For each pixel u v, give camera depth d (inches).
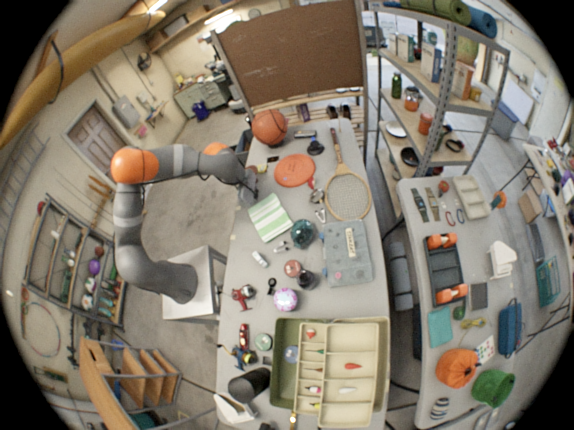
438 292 21.53
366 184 35.22
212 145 27.70
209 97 130.86
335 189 37.36
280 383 22.26
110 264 77.55
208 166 25.32
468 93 18.11
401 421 26.08
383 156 69.56
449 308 20.30
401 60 30.80
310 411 15.80
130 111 88.45
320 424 12.35
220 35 29.45
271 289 29.79
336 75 39.30
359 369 15.66
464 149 30.17
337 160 41.02
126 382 32.13
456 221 26.66
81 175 59.15
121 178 17.05
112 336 62.90
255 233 37.22
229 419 17.52
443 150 31.71
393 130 56.03
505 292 16.32
